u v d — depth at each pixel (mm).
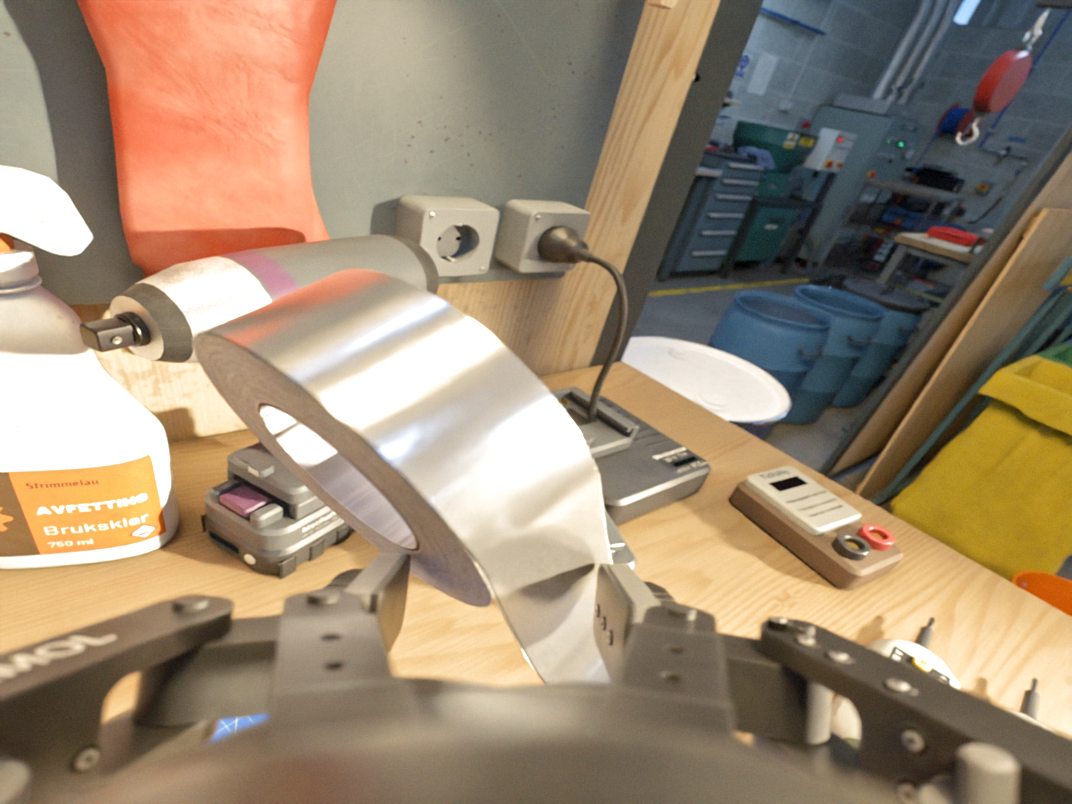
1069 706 433
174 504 411
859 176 4967
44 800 70
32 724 68
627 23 499
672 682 70
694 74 593
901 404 2010
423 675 362
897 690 81
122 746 85
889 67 4699
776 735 98
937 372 1771
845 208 5157
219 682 93
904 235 2749
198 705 92
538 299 665
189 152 342
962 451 1733
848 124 4931
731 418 1157
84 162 349
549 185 557
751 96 4524
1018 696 433
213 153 349
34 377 308
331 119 412
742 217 4232
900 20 4995
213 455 503
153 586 382
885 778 79
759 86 4502
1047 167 1390
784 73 4577
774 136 4113
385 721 53
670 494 540
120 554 390
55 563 377
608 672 126
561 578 140
